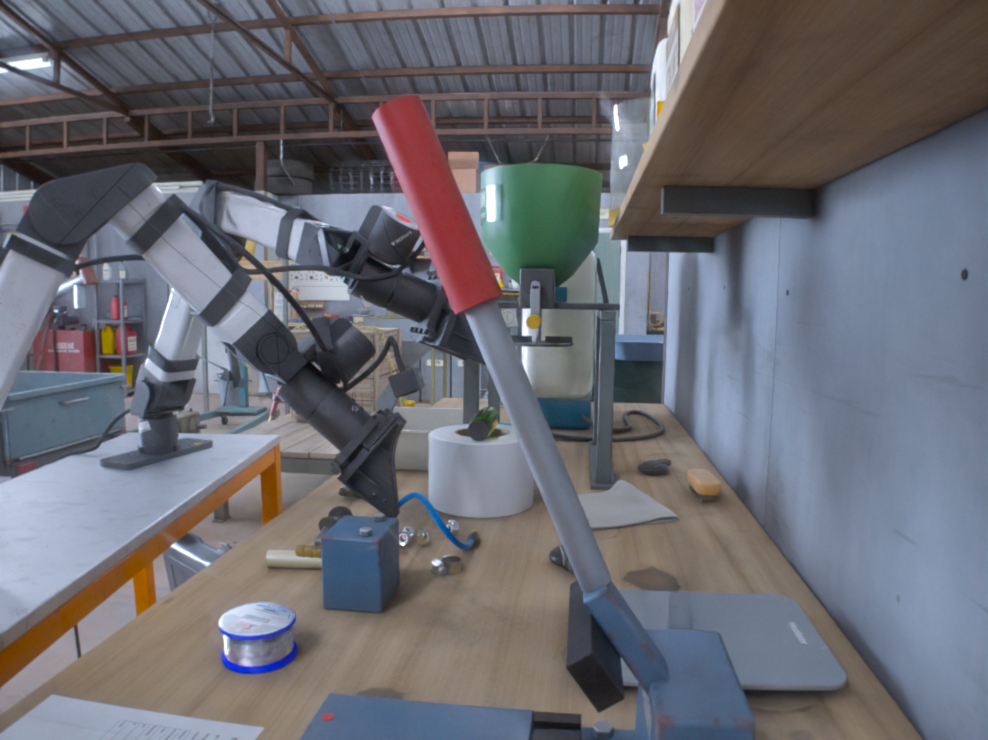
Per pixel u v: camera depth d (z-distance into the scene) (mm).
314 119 8474
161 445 1094
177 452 1116
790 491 803
